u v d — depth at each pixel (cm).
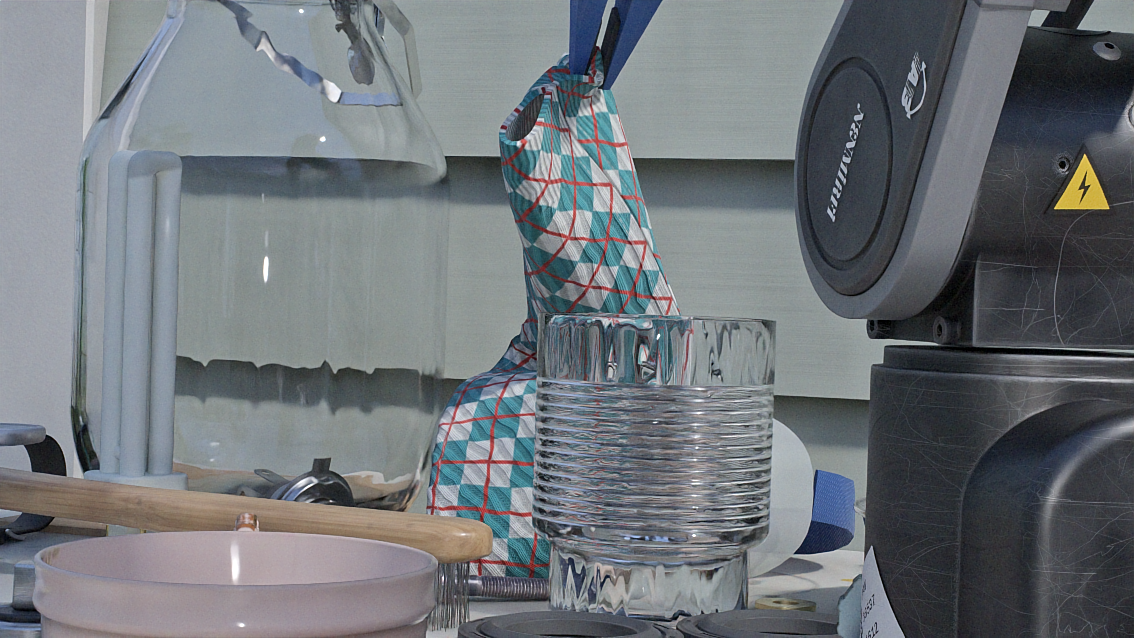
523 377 78.4
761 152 99.0
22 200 112.3
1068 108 38.5
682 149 100.4
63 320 111.5
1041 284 38.9
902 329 41.4
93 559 53.6
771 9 99.6
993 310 38.6
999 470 37.6
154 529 72.2
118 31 112.0
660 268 76.1
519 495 75.0
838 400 99.1
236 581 55.9
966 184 37.4
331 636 47.4
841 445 98.8
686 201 101.4
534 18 103.8
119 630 46.8
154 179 81.1
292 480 77.1
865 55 39.5
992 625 37.2
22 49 112.3
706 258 100.7
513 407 76.9
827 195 41.0
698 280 100.8
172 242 80.3
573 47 72.3
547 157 70.9
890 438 40.3
